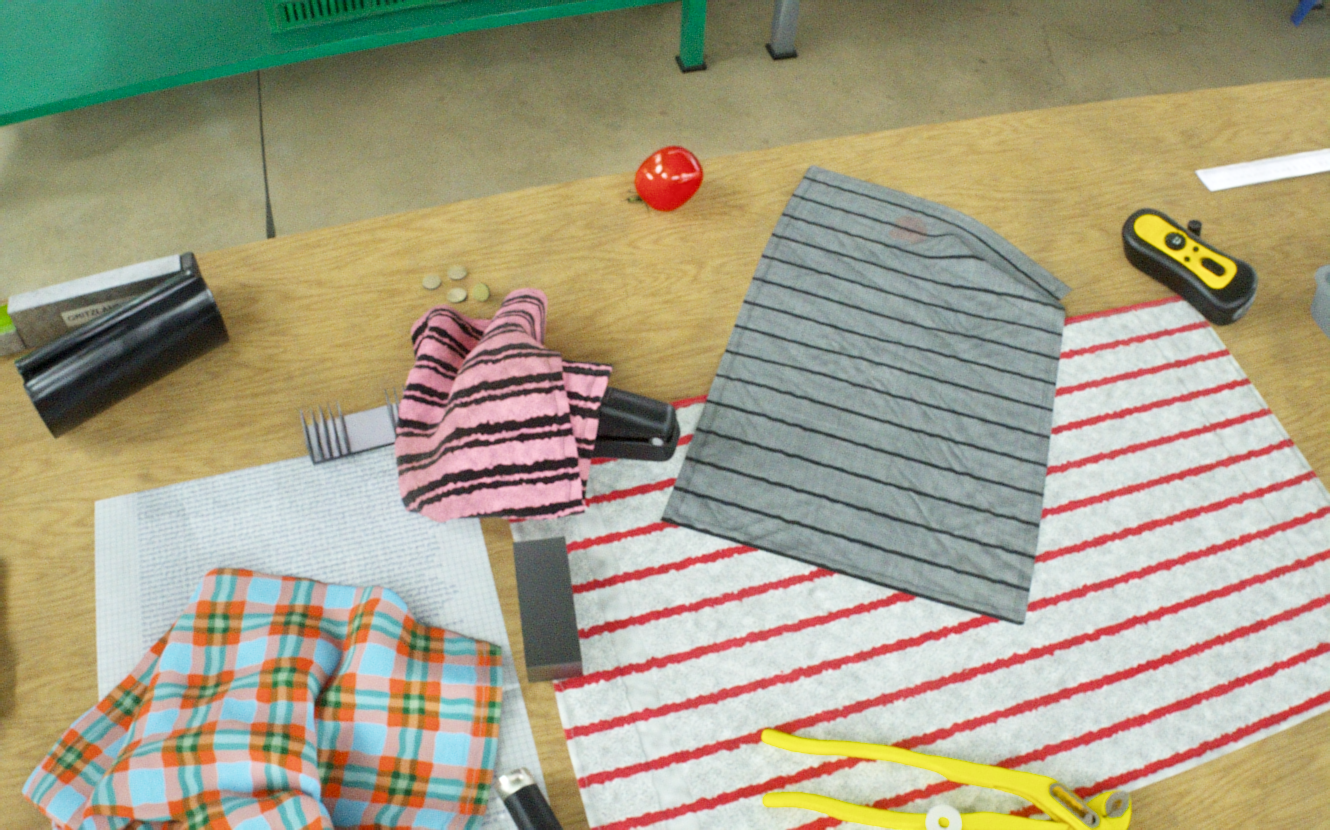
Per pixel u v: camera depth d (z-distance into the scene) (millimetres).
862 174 1116
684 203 1056
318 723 746
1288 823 725
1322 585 839
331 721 748
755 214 1075
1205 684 787
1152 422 934
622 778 741
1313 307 1011
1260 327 1011
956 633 811
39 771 717
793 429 917
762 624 813
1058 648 805
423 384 891
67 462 882
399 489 877
